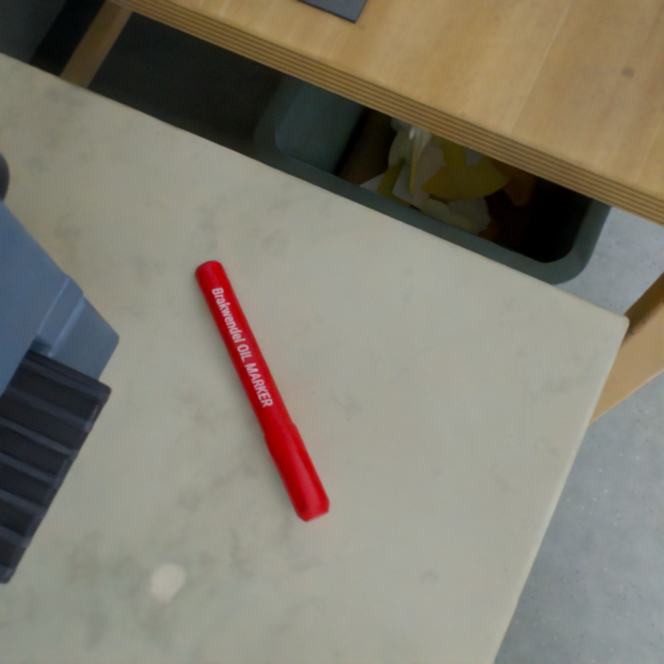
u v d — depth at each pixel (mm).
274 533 449
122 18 1188
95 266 485
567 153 445
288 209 493
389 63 459
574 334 473
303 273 483
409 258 485
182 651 435
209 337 475
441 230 831
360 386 467
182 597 441
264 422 448
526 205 1068
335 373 469
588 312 476
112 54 1367
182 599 441
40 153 502
